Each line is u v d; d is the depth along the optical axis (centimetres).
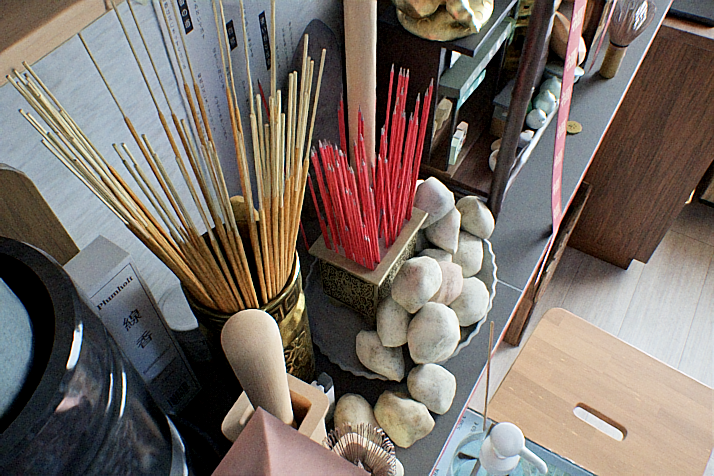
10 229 39.6
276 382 37.7
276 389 38.5
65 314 25.7
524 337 194.8
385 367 55.7
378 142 71.5
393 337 55.8
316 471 30.0
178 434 41.4
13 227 39.7
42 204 41.0
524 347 111.3
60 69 39.6
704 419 102.8
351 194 44.9
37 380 27.3
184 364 53.9
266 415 32.1
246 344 34.0
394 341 56.0
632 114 163.9
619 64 83.8
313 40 54.6
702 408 103.9
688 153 163.5
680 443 100.5
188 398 57.5
